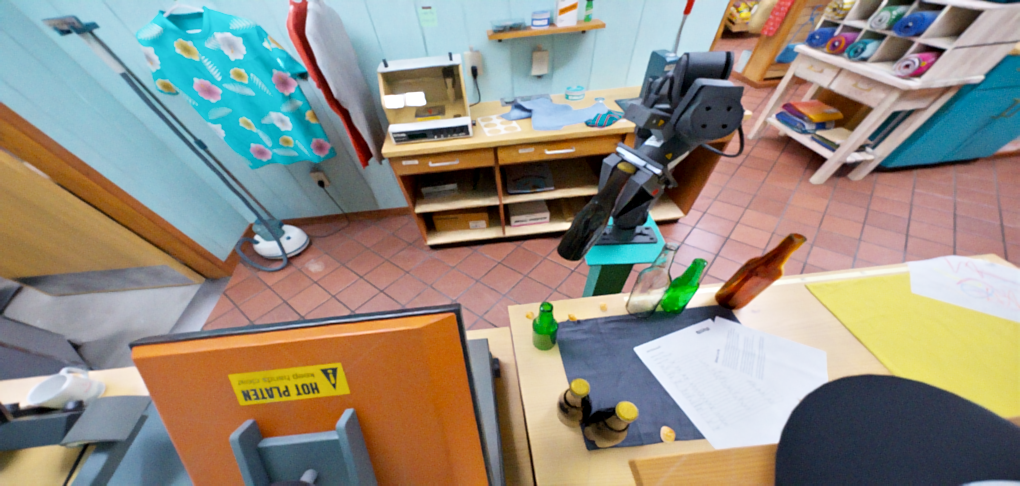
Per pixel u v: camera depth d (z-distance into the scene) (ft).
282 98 4.674
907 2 6.041
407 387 1.175
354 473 1.139
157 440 2.531
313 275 6.812
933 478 0.590
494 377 2.665
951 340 2.241
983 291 2.486
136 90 4.620
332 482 1.215
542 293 6.063
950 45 5.305
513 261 6.686
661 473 0.685
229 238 7.149
